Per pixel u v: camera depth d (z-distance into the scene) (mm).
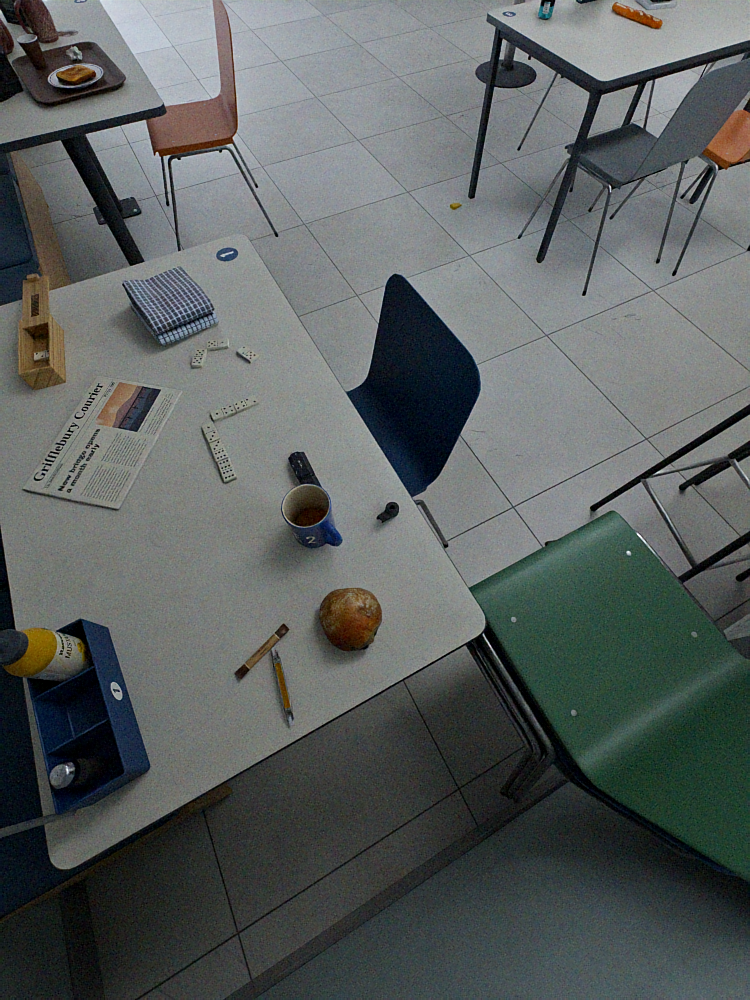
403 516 804
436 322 940
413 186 2579
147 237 2370
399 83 3168
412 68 3275
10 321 1036
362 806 1220
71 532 792
